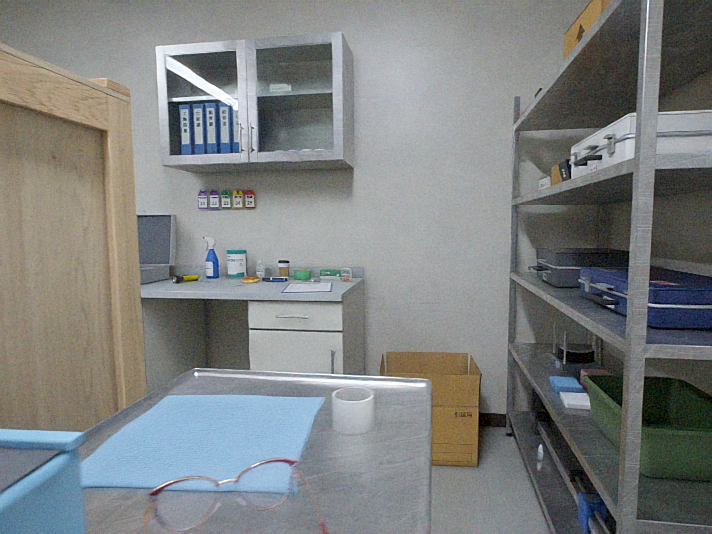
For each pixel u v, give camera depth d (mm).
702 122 1051
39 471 282
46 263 749
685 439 1068
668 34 1154
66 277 790
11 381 688
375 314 2621
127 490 483
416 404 711
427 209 2517
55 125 765
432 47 2432
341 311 2007
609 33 1145
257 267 2605
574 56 1307
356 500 462
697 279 1165
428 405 679
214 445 574
